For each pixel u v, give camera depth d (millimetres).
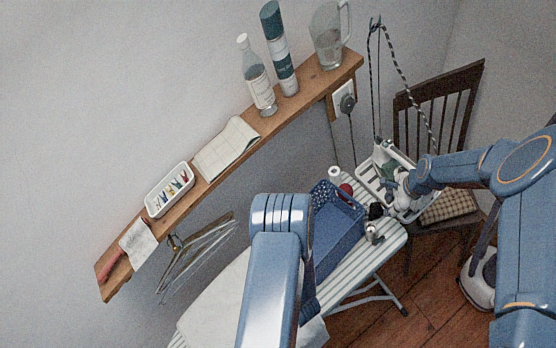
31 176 660
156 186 882
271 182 1179
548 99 960
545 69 931
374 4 835
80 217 809
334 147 1206
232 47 712
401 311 1705
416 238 1784
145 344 1442
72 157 684
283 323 385
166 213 874
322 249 1019
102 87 621
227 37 689
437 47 1090
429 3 942
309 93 800
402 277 1766
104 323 1176
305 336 985
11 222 701
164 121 761
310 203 428
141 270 1113
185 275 1283
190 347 1117
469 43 1056
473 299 1508
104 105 647
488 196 1407
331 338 1838
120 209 878
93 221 846
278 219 416
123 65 615
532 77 963
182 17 615
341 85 805
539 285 295
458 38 1077
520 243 334
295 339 432
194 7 615
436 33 1041
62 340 1086
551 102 959
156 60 643
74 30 547
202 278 1363
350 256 988
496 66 1024
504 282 339
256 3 671
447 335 1608
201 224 1134
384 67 1019
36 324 958
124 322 1248
